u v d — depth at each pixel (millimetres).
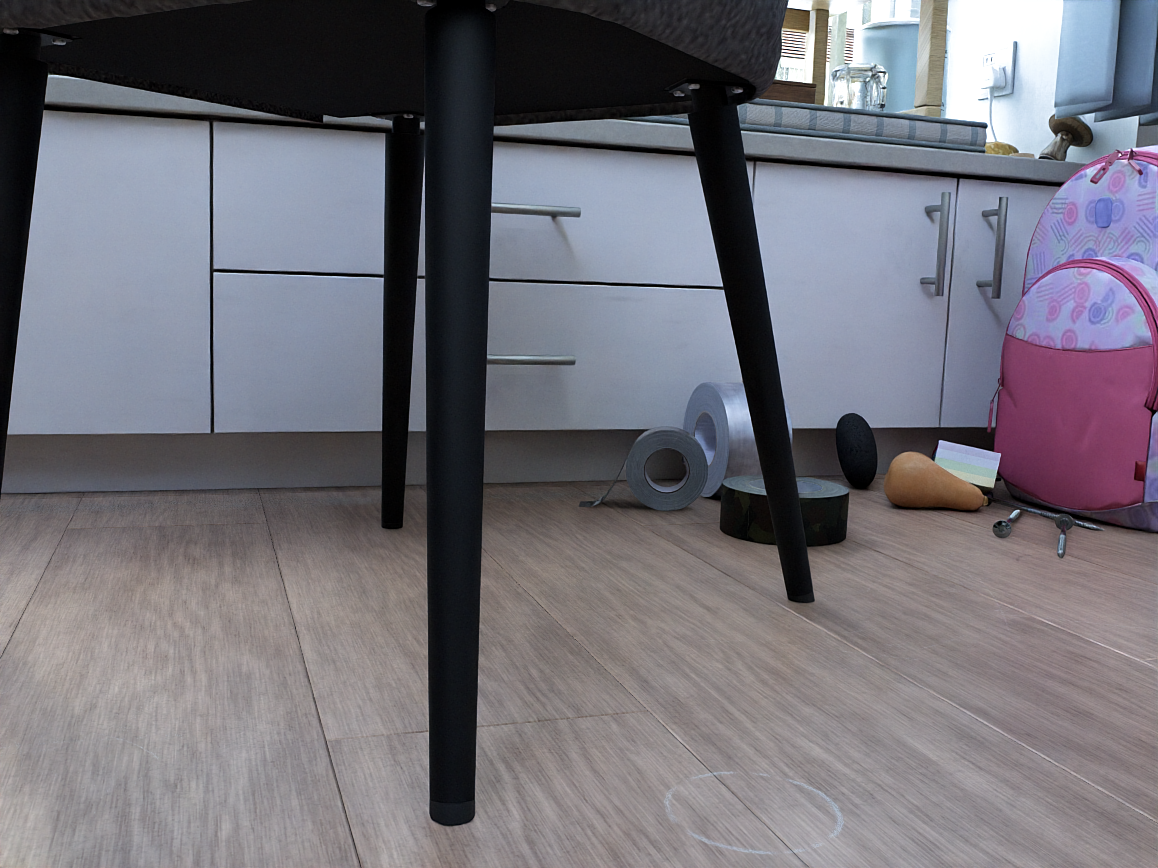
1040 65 1789
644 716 665
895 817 546
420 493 1329
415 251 1071
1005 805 562
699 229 1401
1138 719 683
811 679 739
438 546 537
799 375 1475
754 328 865
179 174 1202
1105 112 1533
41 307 1177
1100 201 1311
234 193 1222
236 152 1217
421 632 808
